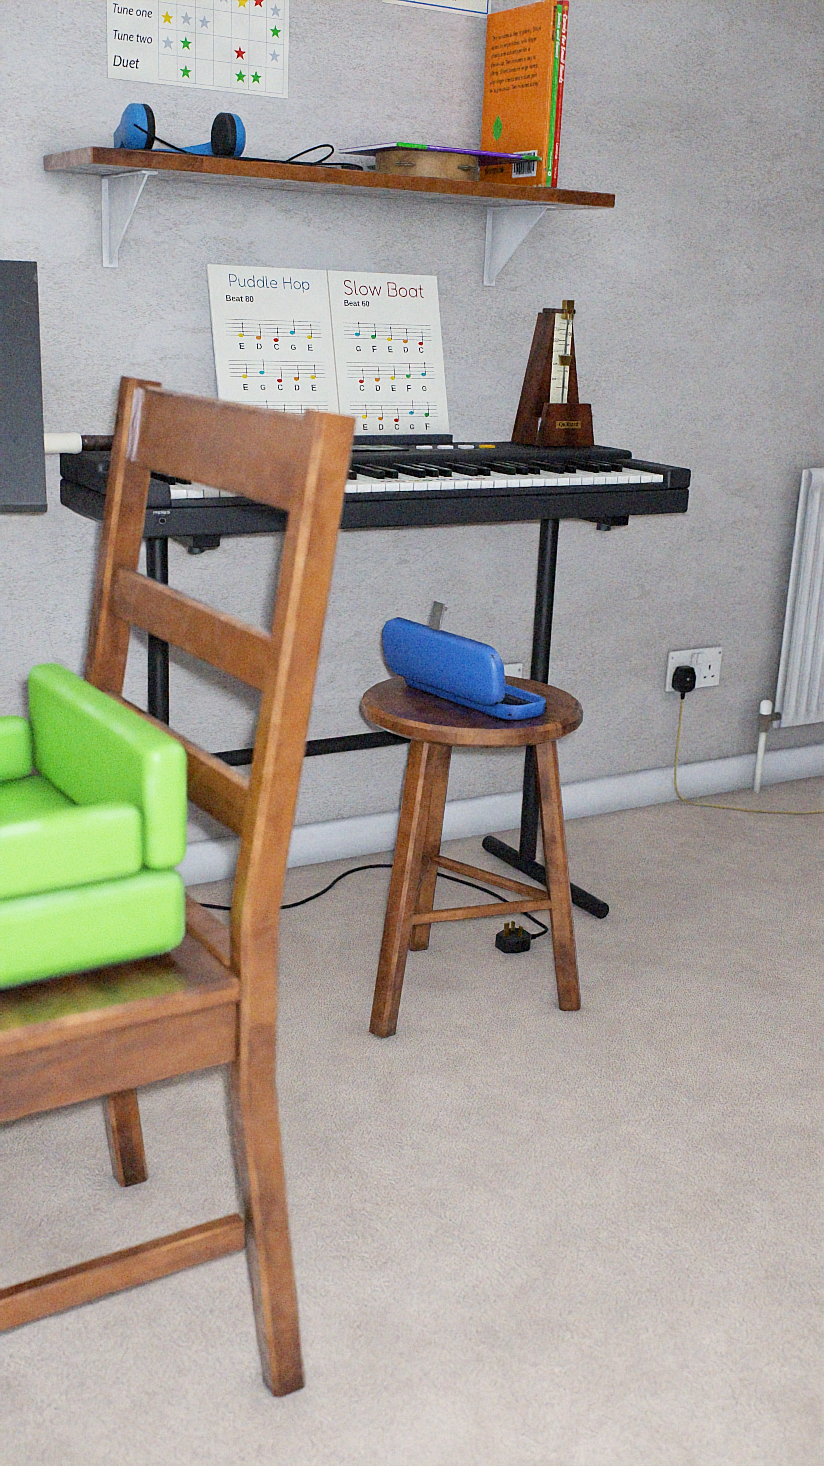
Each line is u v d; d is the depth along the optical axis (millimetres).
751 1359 1482
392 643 2108
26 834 1168
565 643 2902
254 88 2289
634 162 2685
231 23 2245
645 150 2691
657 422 2872
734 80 2750
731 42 2724
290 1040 2073
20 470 1903
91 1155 1779
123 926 1235
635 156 2683
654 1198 1742
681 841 2912
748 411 2985
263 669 1240
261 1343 1397
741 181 2821
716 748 3194
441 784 2247
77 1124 1843
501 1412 1397
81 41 2142
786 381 3015
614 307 2748
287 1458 1330
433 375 2483
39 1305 1243
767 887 2698
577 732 2979
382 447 2328
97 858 1206
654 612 2999
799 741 3323
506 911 2125
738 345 2925
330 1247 1627
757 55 2762
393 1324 1510
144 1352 1455
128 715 1294
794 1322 1539
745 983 2309
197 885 2596
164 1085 1942
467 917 2105
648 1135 1874
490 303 2609
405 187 2227
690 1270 1615
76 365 2263
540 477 2254
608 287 2729
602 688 2982
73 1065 1197
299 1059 2023
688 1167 1808
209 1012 1256
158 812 1227
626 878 2712
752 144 2811
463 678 1998
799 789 3261
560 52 2318
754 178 2835
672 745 3124
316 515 1172
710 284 2849
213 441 1330
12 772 1449
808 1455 1360
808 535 3109
